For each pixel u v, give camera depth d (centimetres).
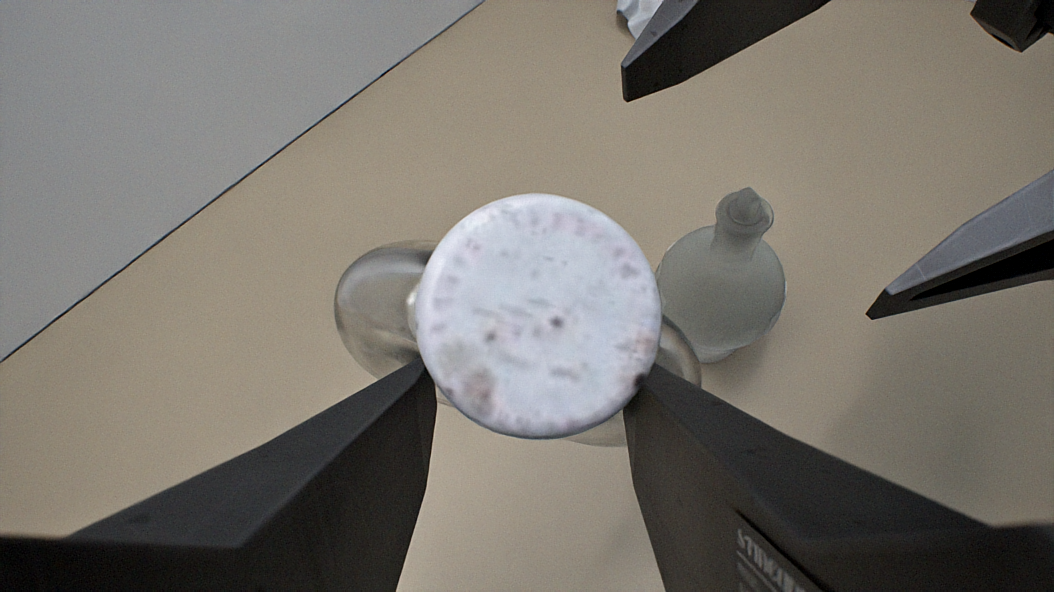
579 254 6.9
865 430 37.3
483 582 34.6
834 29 57.2
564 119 53.7
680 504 7.3
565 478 37.3
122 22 39.5
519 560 35.1
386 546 7.9
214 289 47.1
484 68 58.2
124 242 47.9
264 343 44.2
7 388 43.9
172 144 46.6
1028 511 34.1
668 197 48.1
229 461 6.4
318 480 6.1
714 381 39.8
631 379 6.8
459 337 6.7
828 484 5.5
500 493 37.2
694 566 7.0
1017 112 49.9
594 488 36.9
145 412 42.0
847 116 51.2
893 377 39.0
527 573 34.7
